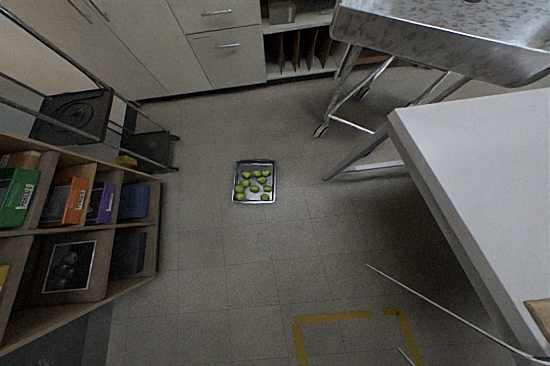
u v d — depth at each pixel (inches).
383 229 36.93
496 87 47.84
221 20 33.39
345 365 29.62
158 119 52.93
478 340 29.50
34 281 25.16
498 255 10.46
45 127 28.43
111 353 32.69
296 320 32.36
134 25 32.66
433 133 13.74
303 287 34.21
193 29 34.41
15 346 15.76
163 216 41.65
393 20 16.04
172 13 31.45
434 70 51.71
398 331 30.71
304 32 47.07
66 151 22.89
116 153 44.12
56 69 34.37
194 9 31.22
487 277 10.67
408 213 37.71
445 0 20.96
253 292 34.54
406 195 39.13
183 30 34.40
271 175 43.37
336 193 40.50
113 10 30.12
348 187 40.80
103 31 33.09
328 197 40.30
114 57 38.24
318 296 33.48
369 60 49.27
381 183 40.55
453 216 11.91
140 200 36.43
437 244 35.15
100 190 29.26
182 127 51.09
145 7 30.18
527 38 17.73
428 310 31.45
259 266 36.15
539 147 12.68
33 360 33.22
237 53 40.40
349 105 49.40
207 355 31.51
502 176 12.13
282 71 50.52
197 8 31.12
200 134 49.67
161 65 41.34
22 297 24.03
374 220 37.72
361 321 31.61
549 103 13.92
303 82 53.93
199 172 45.24
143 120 53.24
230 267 36.50
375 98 49.61
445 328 30.38
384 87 50.80
